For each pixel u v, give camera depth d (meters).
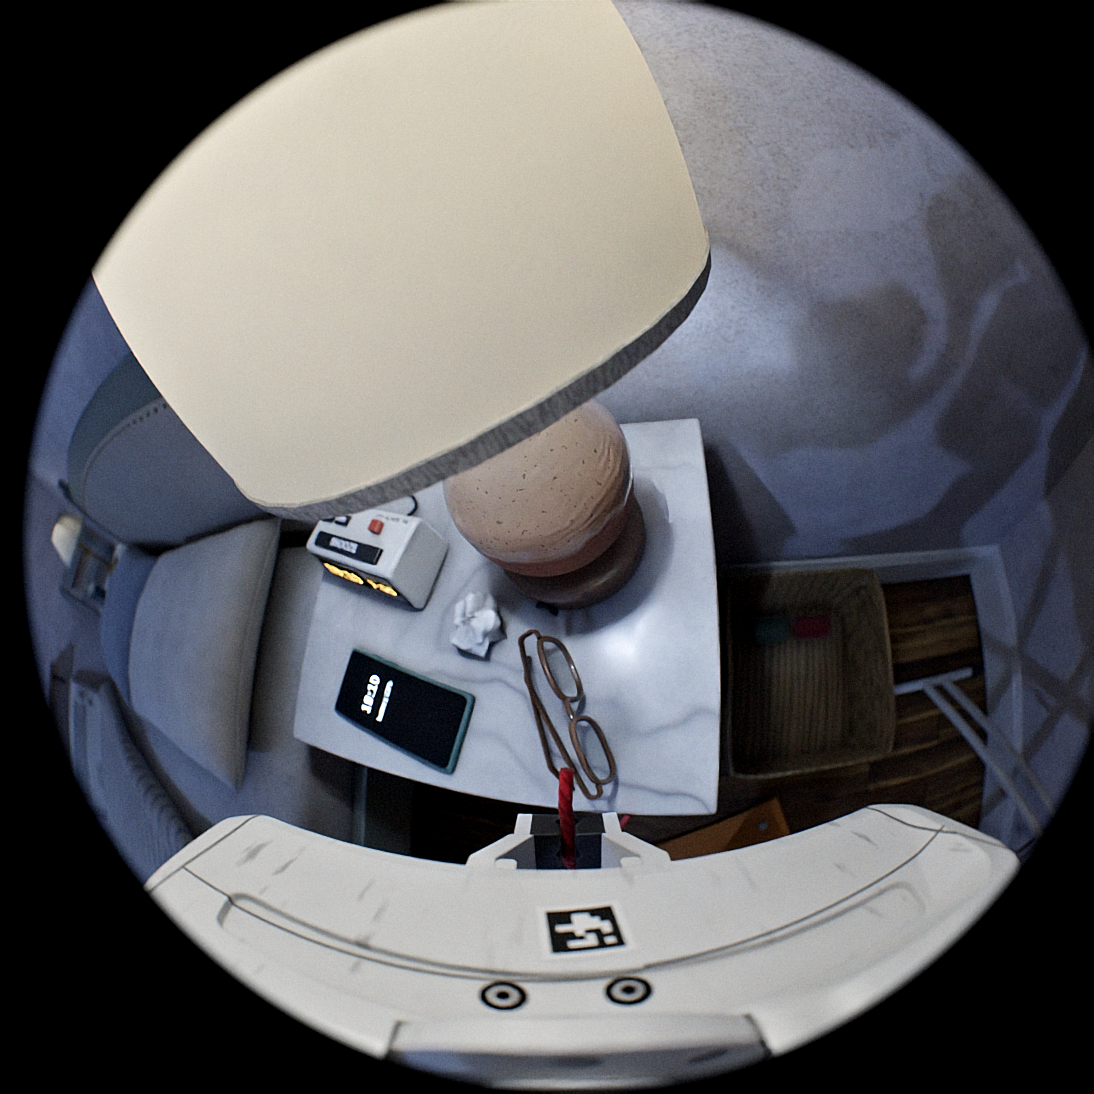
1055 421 0.253
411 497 0.440
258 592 0.471
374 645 0.371
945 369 0.287
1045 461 0.329
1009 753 0.320
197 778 0.419
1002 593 0.571
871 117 0.095
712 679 0.288
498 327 0.071
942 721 0.606
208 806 0.386
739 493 0.563
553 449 0.209
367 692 0.339
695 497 0.359
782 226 0.219
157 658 0.388
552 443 0.208
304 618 0.517
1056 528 0.370
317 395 0.068
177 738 0.334
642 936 0.050
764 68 0.094
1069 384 0.185
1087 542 0.263
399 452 0.085
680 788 0.256
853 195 0.170
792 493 0.549
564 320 0.077
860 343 0.301
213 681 0.372
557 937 0.051
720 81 0.117
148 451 0.366
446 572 0.388
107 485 0.451
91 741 0.686
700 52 0.096
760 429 0.440
